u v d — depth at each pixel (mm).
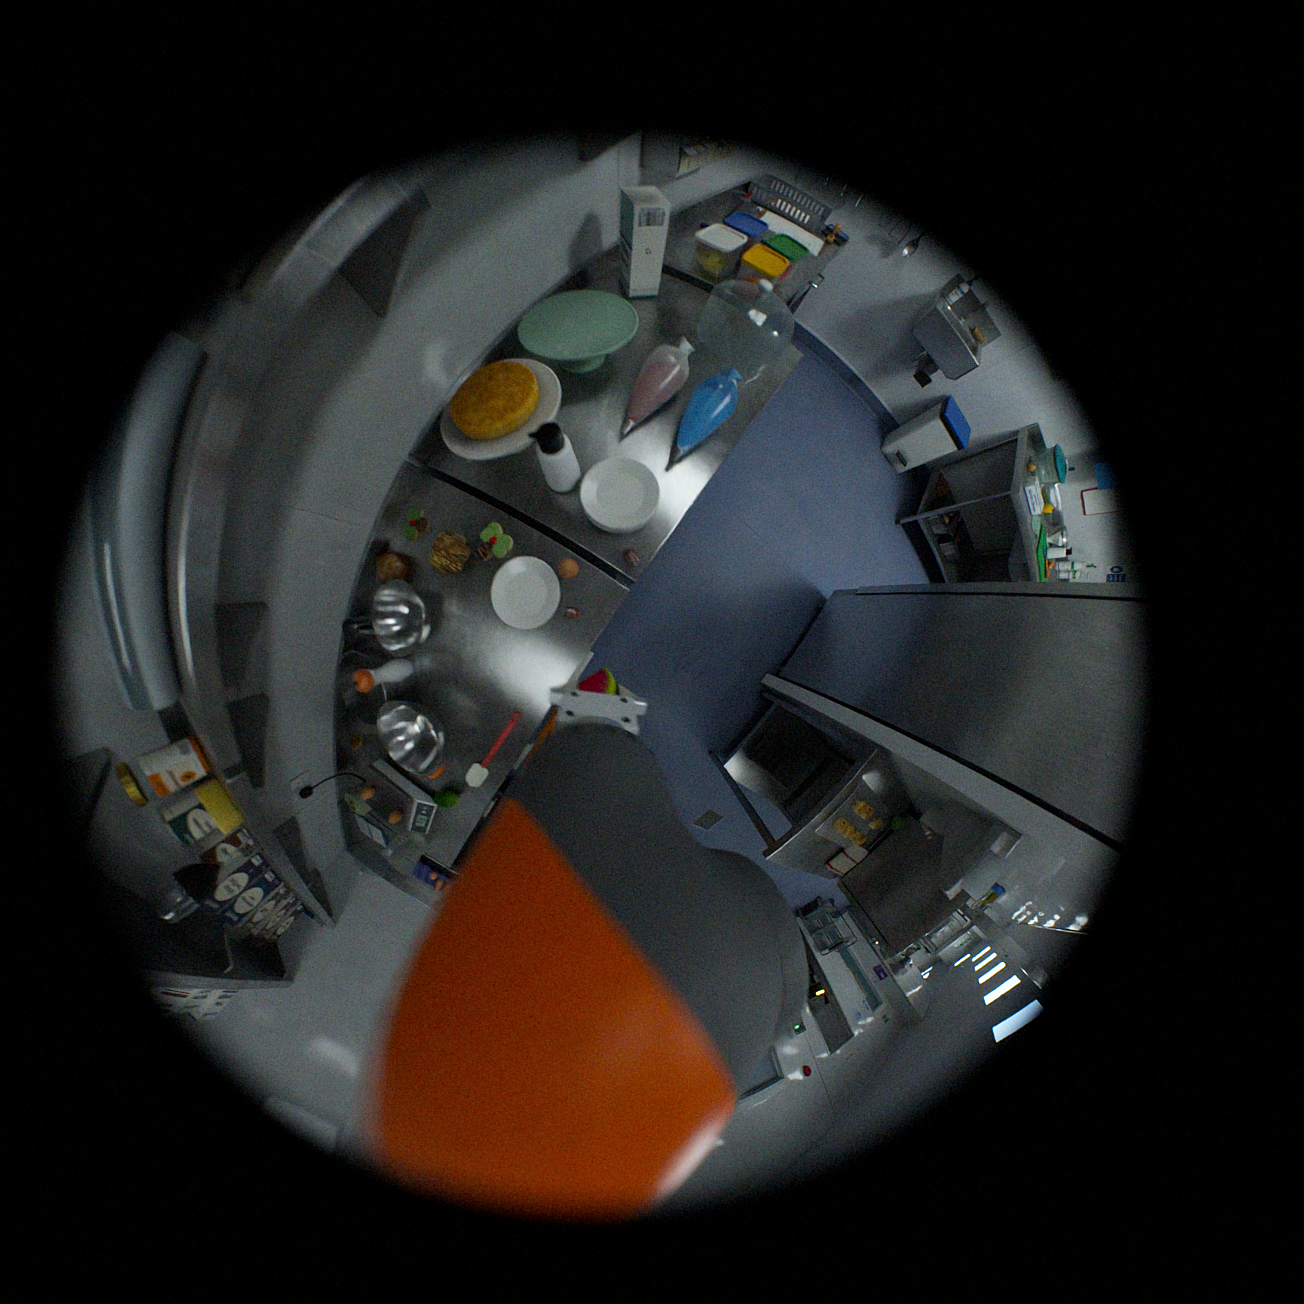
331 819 714
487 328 233
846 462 941
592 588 497
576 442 403
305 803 530
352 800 673
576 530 463
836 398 775
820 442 929
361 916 672
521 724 594
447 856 818
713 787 1692
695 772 1654
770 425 948
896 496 936
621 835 70
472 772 635
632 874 56
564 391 360
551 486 414
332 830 738
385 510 401
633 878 55
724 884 60
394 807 636
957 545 737
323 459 211
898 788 636
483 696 578
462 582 501
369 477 321
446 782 675
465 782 667
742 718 1519
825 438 911
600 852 63
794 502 1095
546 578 484
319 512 268
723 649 1398
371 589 505
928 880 407
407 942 717
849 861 758
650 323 278
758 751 1325
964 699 326
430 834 778
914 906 392
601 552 474
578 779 96
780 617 1316
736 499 1135
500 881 53
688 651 1413
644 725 1561
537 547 476
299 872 363
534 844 66
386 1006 385
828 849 739
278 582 258
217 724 110
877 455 864
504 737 596
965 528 623
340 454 233
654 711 1531
